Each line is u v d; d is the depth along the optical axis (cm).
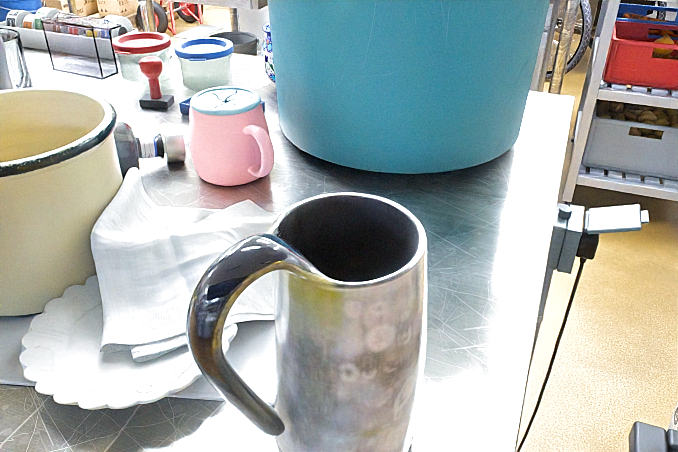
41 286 46.1
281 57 67.5
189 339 27.3
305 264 27.6
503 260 55.0
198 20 465.9
